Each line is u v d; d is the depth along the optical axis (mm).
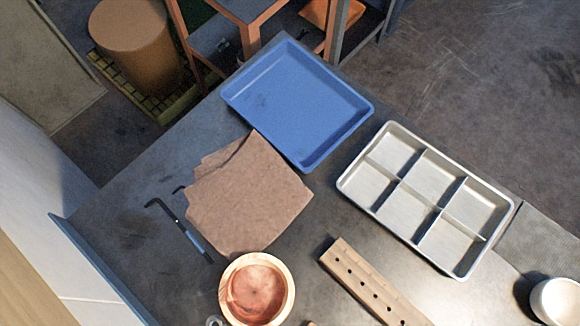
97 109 1902
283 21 1518
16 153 990
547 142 1790
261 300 735
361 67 1968
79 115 1891
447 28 2052
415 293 747
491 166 1750
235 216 775
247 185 800
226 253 755
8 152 929
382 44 2021
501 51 1989
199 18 1652
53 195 934
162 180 846
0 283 319
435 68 1957
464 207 809
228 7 1030
